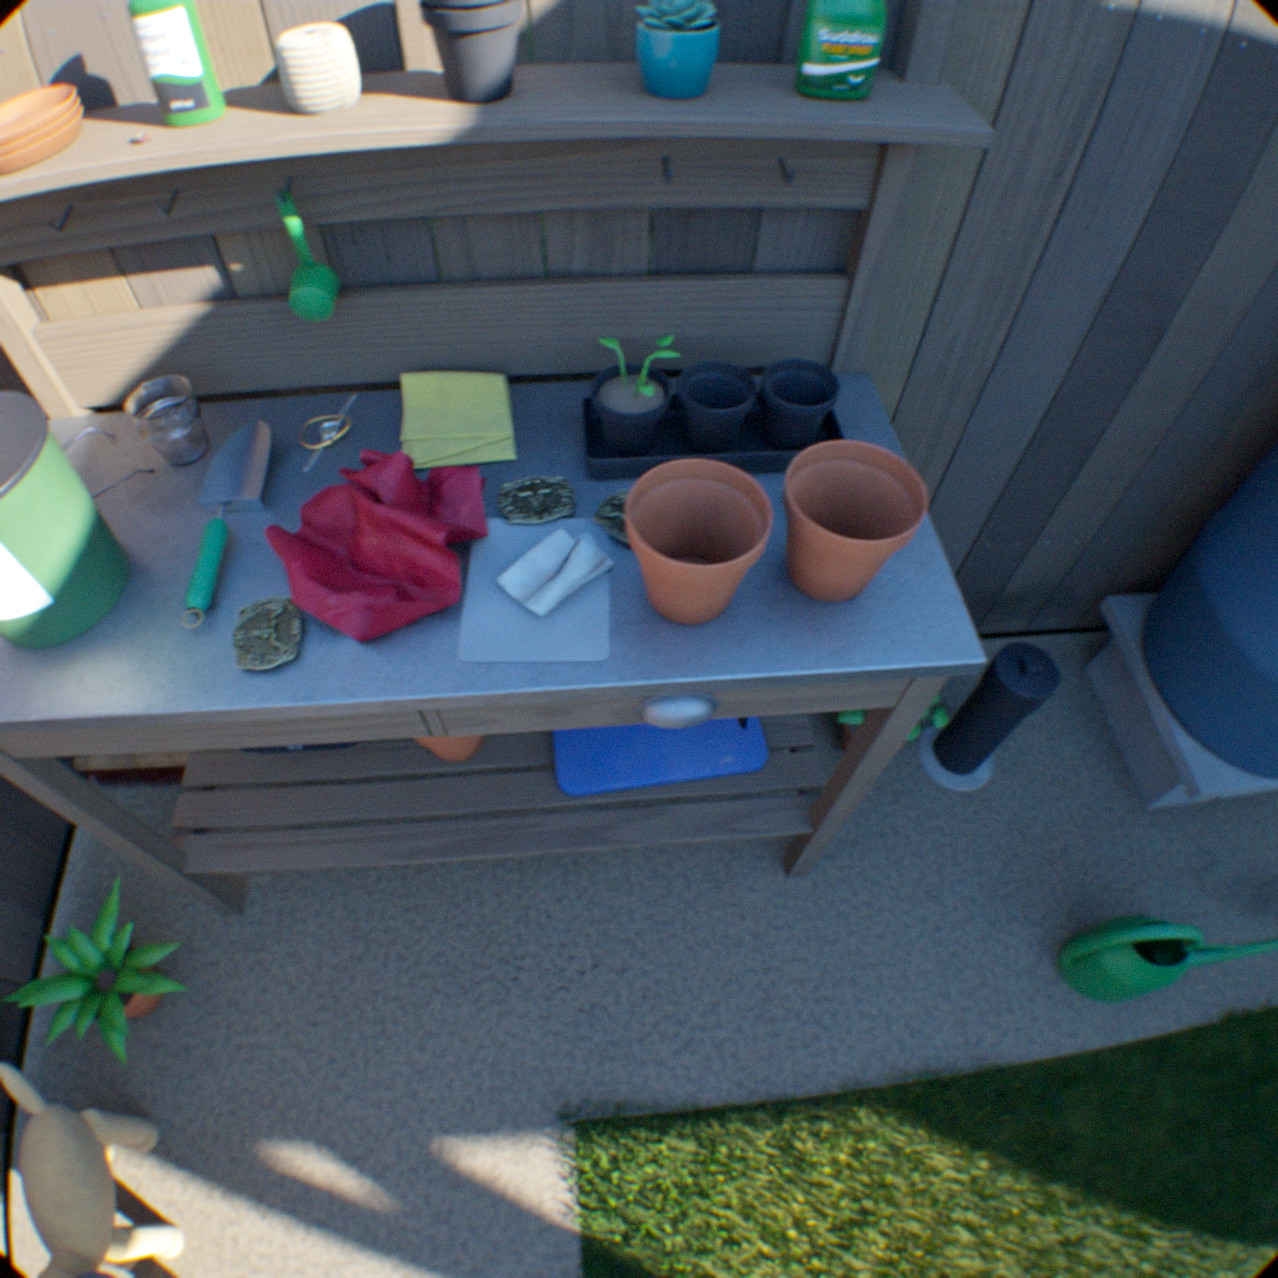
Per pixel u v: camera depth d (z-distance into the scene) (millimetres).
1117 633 1682
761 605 867
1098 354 1192
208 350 998
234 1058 1340
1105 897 1551
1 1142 1177
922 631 852
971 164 923
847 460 845
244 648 805
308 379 1058
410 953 1466
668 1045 1386
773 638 842
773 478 983
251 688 790
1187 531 1611
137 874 1527
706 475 818
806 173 878
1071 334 1156
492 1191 1241
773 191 895
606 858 1584
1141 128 880
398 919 1502
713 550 878
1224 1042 1376
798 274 1008
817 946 1493
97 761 1546
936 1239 1203
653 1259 1188
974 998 1438
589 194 881
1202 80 819
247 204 841
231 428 1018
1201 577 1384
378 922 1498
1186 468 1437
